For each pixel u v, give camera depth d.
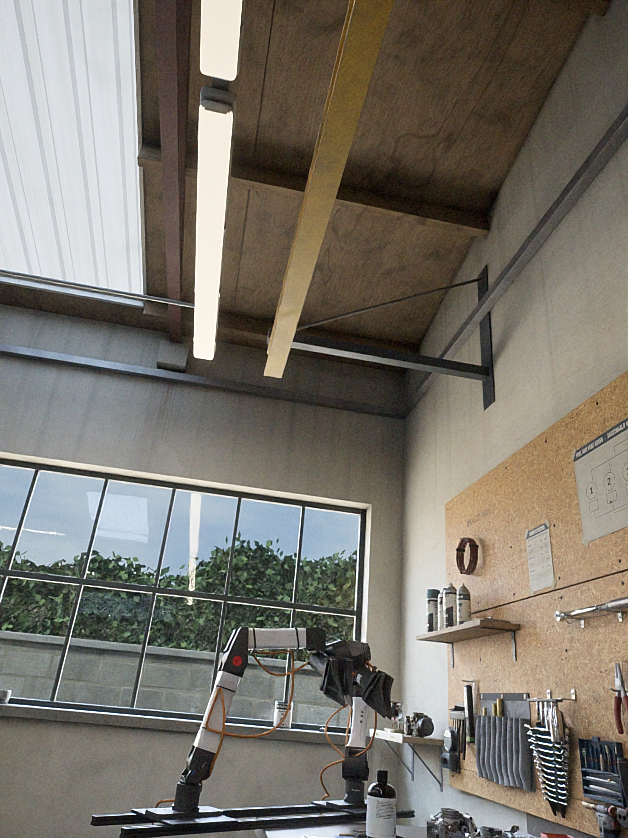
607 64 2.138
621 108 2.007
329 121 1.460
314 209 1.722
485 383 2.728
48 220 3.303
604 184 2.036
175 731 2.949
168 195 2.650
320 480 3.650
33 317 3.747
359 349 2.626
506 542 2.245
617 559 1.622
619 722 1.483
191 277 3.493
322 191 1.660
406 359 2.651
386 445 3.836
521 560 2.117
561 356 2.135
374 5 1.212
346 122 1.458
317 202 1.697
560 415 2.081
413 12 2.345
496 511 2.364
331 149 1.532
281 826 1.605
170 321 3.546
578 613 1.689
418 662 3.022
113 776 2.824
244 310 3.686
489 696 2.181
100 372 3.676
